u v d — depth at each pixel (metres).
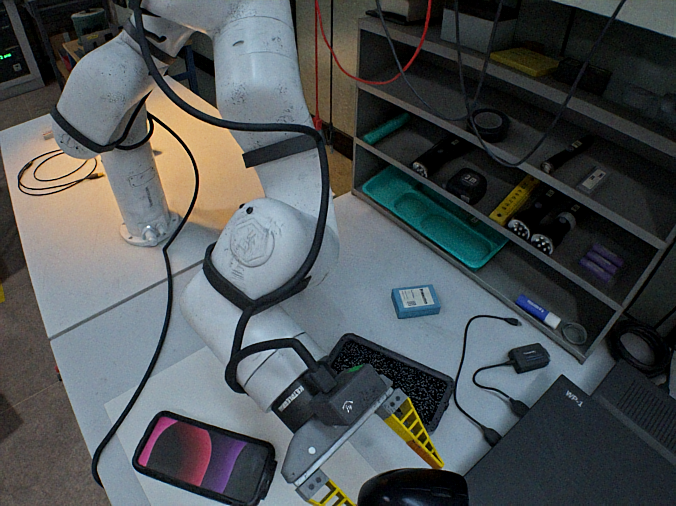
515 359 0.609
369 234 0.835
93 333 0.650
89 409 0.553
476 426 0.552
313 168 0.439
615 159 0.544
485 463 0.487
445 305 0.708
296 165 0.438
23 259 1.783
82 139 0.566
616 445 0.483
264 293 0.344
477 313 0.695
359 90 0.766
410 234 0.836
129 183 0.720
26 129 1.194
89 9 1.523
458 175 0.696
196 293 0.361
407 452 0.527
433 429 0.530
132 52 0.534
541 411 0.526
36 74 3.260
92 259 0.774
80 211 0.883
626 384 0.549
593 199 0.507
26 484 1.084
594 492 0.447
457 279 0.751
